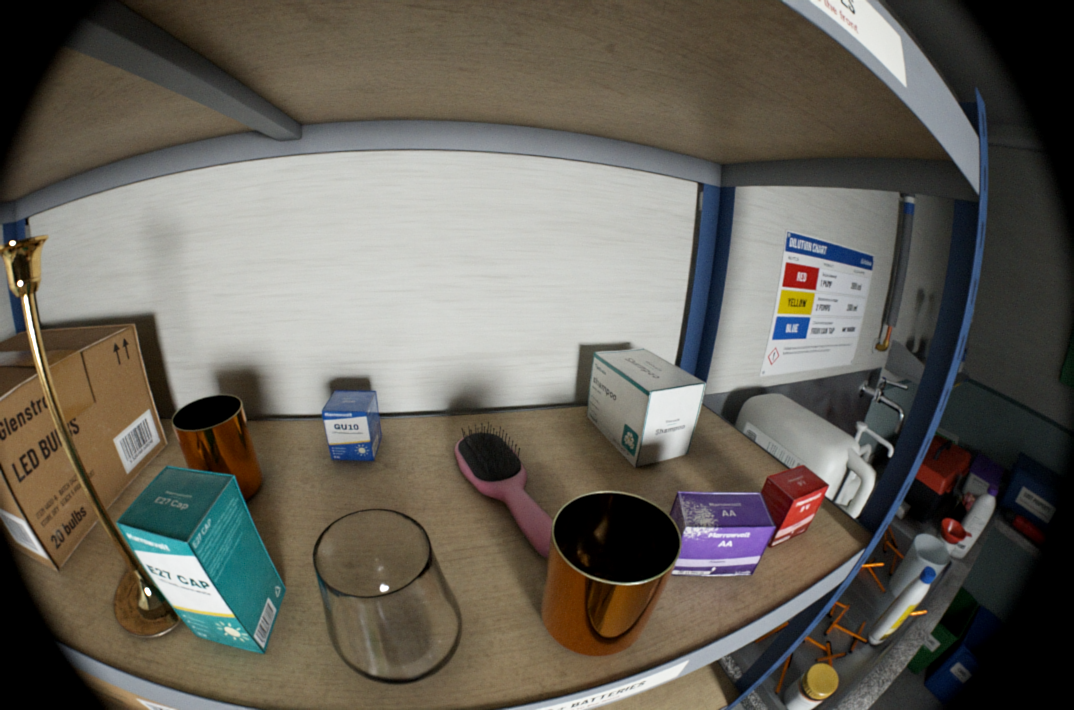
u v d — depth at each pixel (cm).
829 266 65.7
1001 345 81.8
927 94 10.0
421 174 43.2
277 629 18.6
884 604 50.5
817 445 46.2
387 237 44.7
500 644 21.0
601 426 50.0
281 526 28.4
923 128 15.4
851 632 46.4
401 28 17.1
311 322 45.3
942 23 39.3
